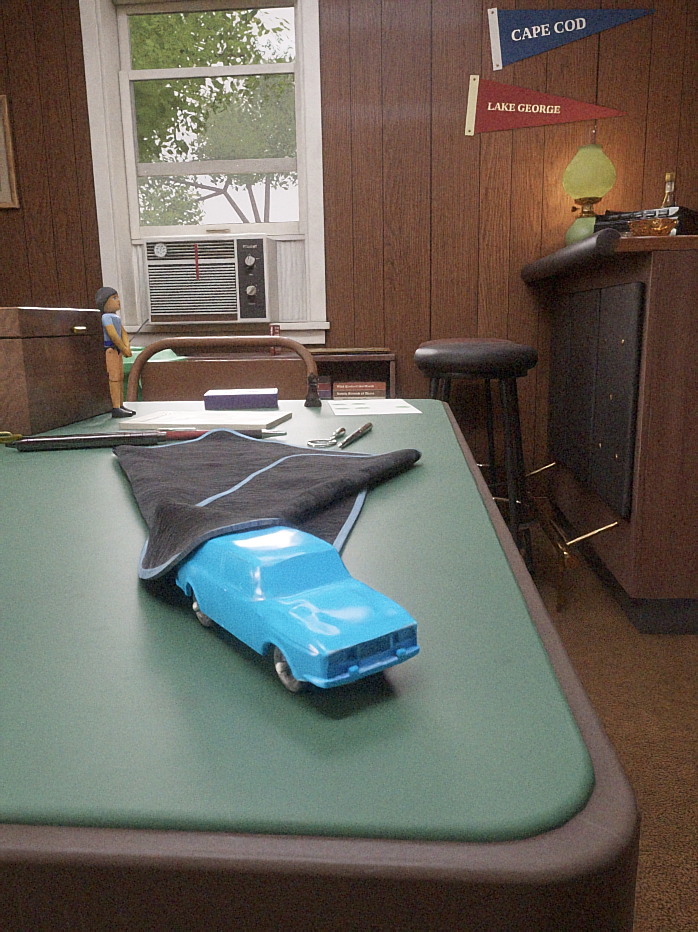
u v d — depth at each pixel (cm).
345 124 272.1
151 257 276.7
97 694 20.7
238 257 274.6
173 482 42.9
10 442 61.2
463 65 264.9
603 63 261.1
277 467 49.8
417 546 33.7
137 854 14.9
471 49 263.6
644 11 256.4
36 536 36.5
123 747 18.1
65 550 34.1
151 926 15.1
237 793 16.2
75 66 275.5
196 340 149.2
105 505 42.5
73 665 22.5
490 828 15.0
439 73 266.0
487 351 189.9
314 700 20.1
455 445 60.6
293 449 58.6
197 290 278.2
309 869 14.5
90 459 57.3
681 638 183.1
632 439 179.9
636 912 99.2
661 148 265.2
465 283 280.3
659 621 185.0
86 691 20.9
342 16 264.8
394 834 15.1
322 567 22.2
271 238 295.2
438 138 270.5
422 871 14.4
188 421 74.3
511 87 264.7
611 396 193.4
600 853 14.7
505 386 195.0
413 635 20.6
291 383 149.1
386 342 287.2
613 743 138.6
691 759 133.1
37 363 71.5
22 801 16.1
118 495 45.0
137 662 22.6
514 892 14.2
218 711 19.7
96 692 20.8
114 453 57.7
